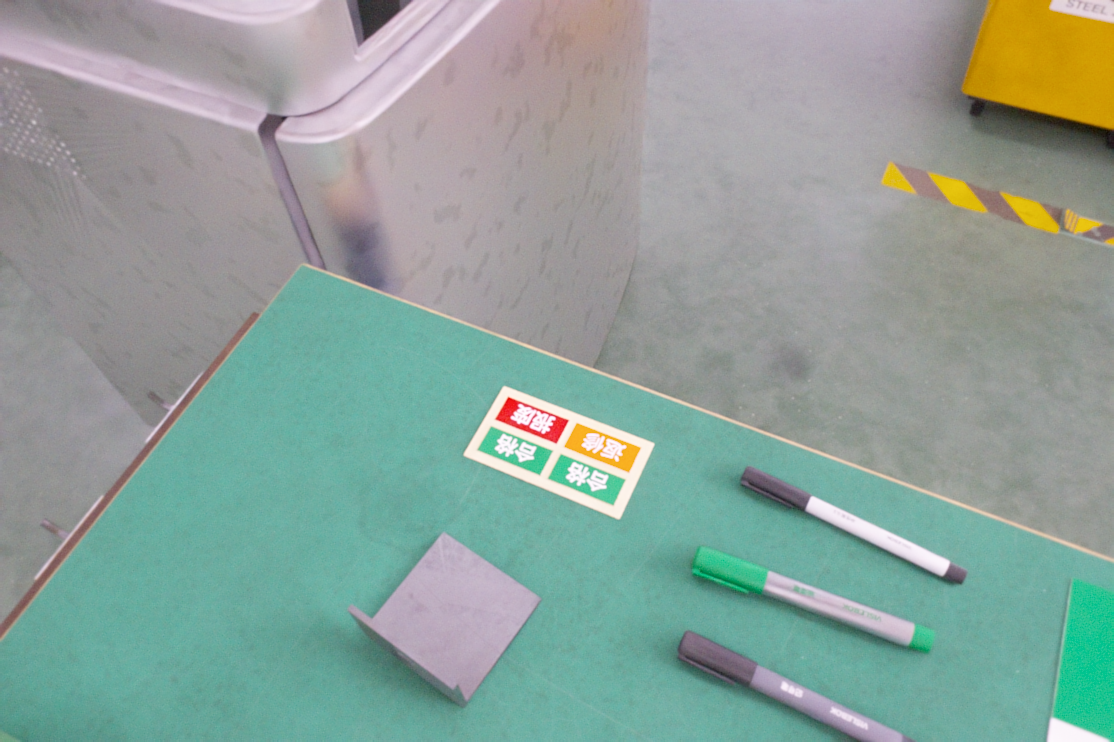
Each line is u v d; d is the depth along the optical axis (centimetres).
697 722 52.3
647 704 53.0
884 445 151.5
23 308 175.3
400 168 77.3
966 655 53.9
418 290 89.3
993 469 148.3
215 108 72.0
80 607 57.7
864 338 163.8
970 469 148.4
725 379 160.0
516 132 92.5
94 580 58.6
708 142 193.6
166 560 59.2
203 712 53.7
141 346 123.1
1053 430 151.9
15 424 160.5
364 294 71.1
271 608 57.1
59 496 152.2
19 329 172.4
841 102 199.0
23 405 162.7
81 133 82.9
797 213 181.3
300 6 64.1
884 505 59.4
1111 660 53.3
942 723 51.8
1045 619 54.9
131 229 94.8
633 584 57.1
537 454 62.3
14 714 54.1
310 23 65.3
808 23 214.9
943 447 150.9
